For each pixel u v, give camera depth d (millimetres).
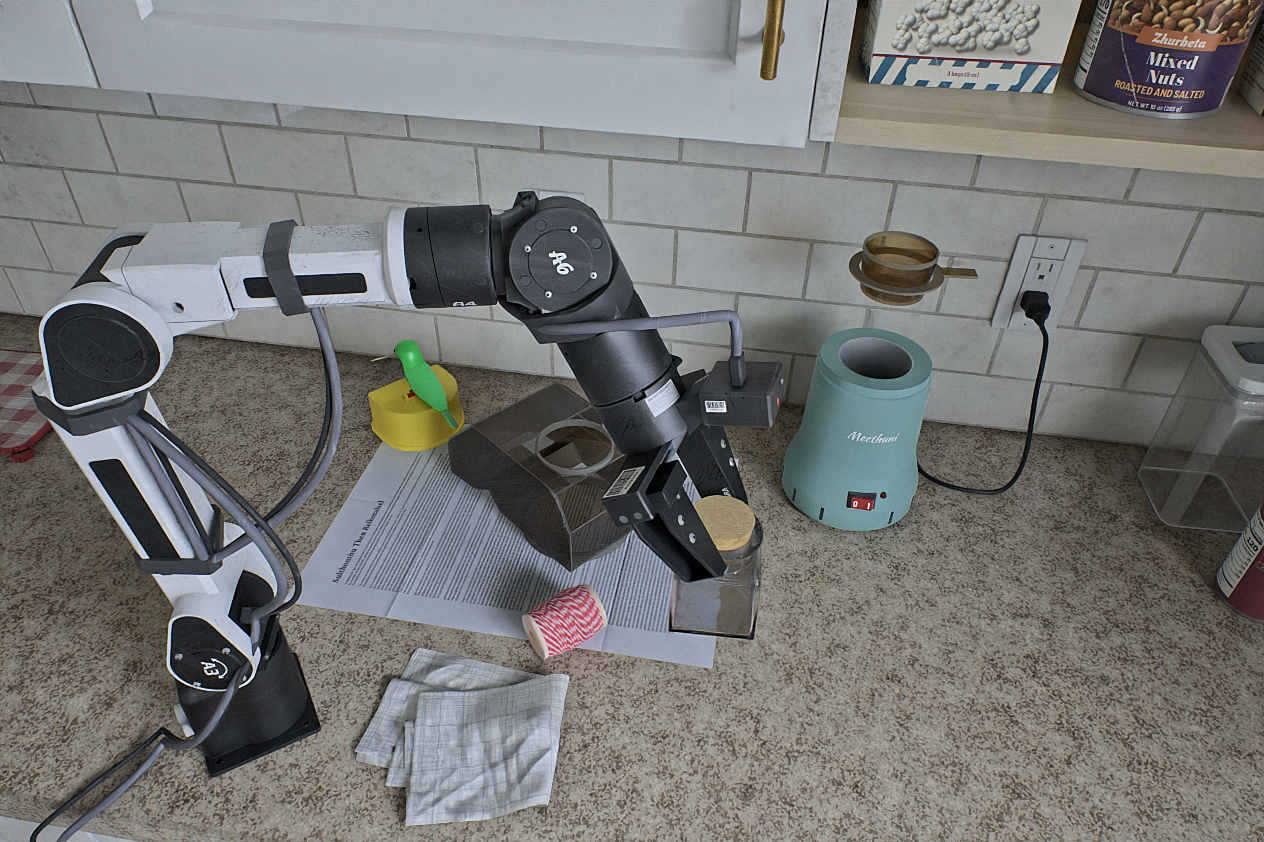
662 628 845
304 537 927
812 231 972
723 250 1003
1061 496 1004
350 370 1160
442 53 594
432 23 591
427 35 593
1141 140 578
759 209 966
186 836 692
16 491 970
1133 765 746
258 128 1004
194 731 705
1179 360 996
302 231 507
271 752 736
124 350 481
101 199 1098
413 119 966
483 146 974
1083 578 908
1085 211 910
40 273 1189
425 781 711
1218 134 590
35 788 707
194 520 587
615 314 505
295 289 491
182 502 604
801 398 1113
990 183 908
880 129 599
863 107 614
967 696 795
